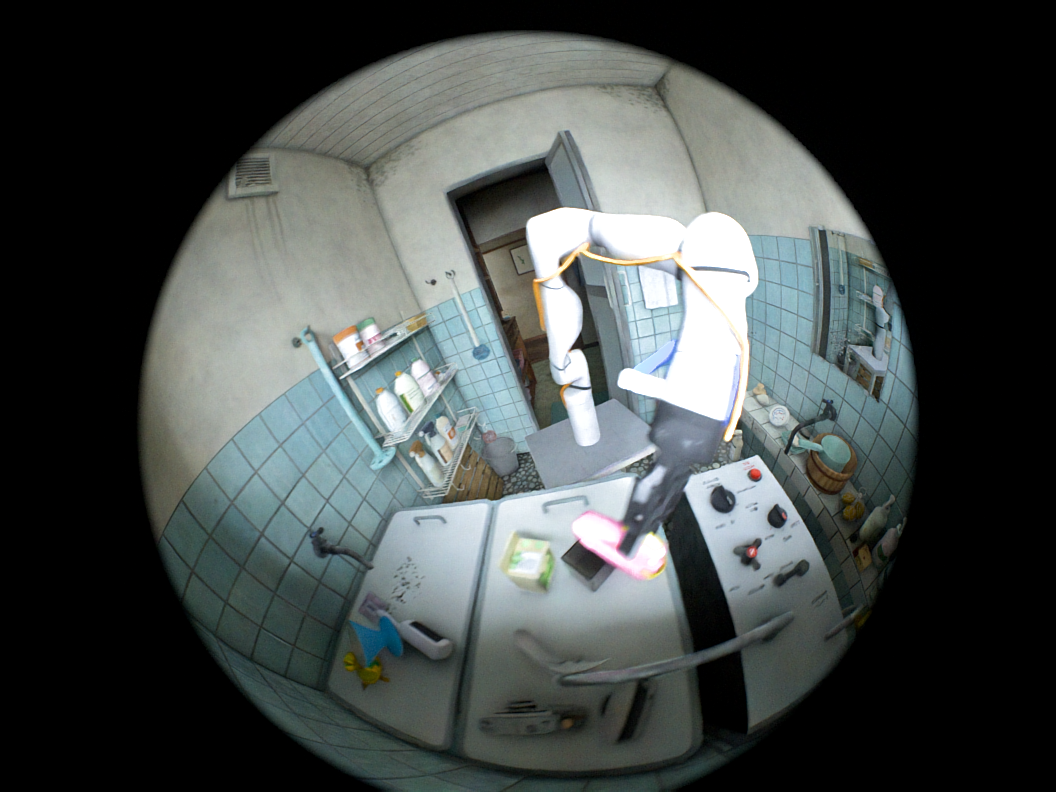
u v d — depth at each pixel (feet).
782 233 1.573
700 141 1.776
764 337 2.875
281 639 0.909
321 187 1.818
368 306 3.010
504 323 7.429
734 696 0.538
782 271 1.930
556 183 3.083
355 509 2.272
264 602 0.949
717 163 1.848
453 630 1.437
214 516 0.804
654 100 1.619
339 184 2.147
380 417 2.990
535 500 2.274
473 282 4.138
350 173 2.314
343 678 1.069
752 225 2.049
